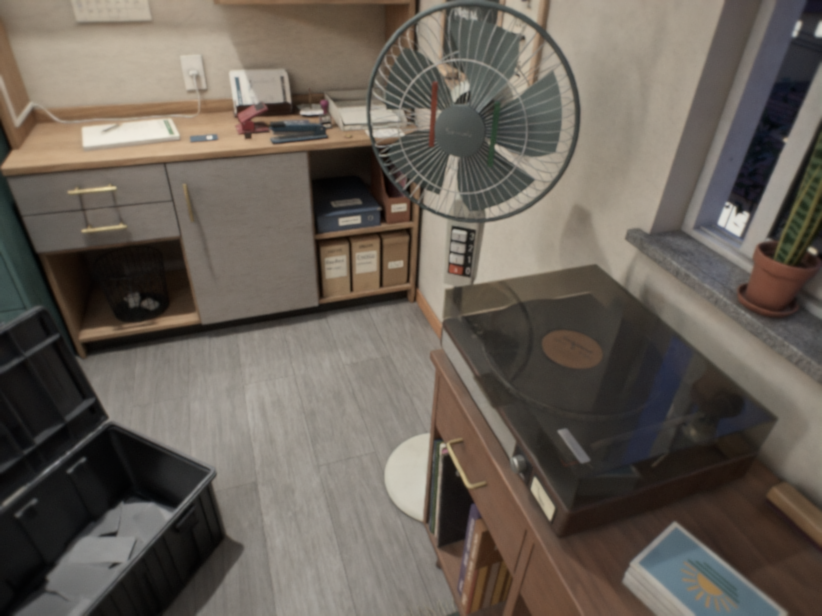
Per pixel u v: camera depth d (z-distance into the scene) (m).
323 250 2.188
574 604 0.678
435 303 2.276
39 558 1.384
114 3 1.853
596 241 1.202
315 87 2.237
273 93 2.121
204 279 2.052
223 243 1.997
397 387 2.029
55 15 1.825
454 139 0.955
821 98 0.785
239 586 1.406
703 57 0.867
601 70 1.097
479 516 1.028
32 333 1.307
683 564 0.674
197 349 2.163
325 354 2.167
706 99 0.910
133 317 2.151
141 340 2.179
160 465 1.482
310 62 2.177
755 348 0.864
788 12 0.834
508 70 0.909
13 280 1.685
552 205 1.342
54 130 1.914
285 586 1.410
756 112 0.927
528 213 1.455
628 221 1.095
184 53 2.014
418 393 2.008
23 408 1.309
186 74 2.047
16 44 1.833
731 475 0.794
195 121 2.048
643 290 1.086
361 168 2.481
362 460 1.750
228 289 2.110
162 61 2.005
